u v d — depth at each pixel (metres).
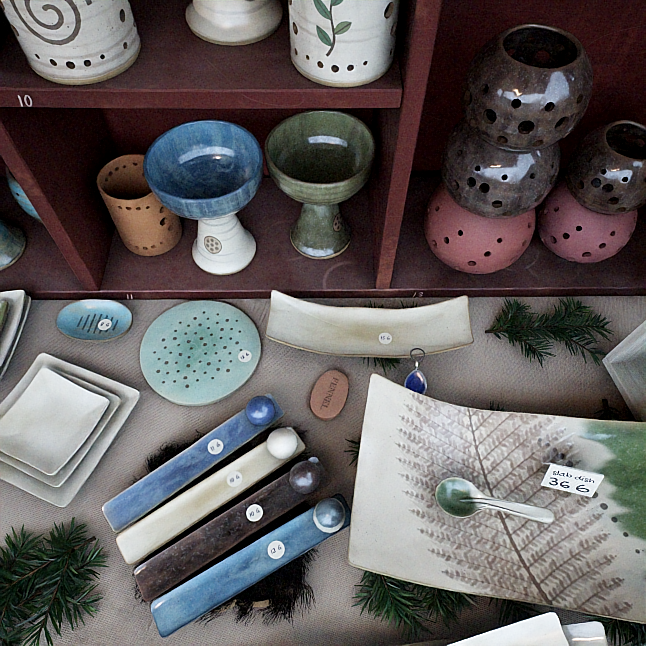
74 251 0.660
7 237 0.743
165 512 0.573
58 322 0.705
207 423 0.652
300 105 0.496
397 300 0.744
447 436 0.617
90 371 0.669
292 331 0.678
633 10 0.658
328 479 0.590
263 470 0.596
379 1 0.431
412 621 0.542
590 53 0.700
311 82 0.489
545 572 0.546
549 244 0.733
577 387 0.678
